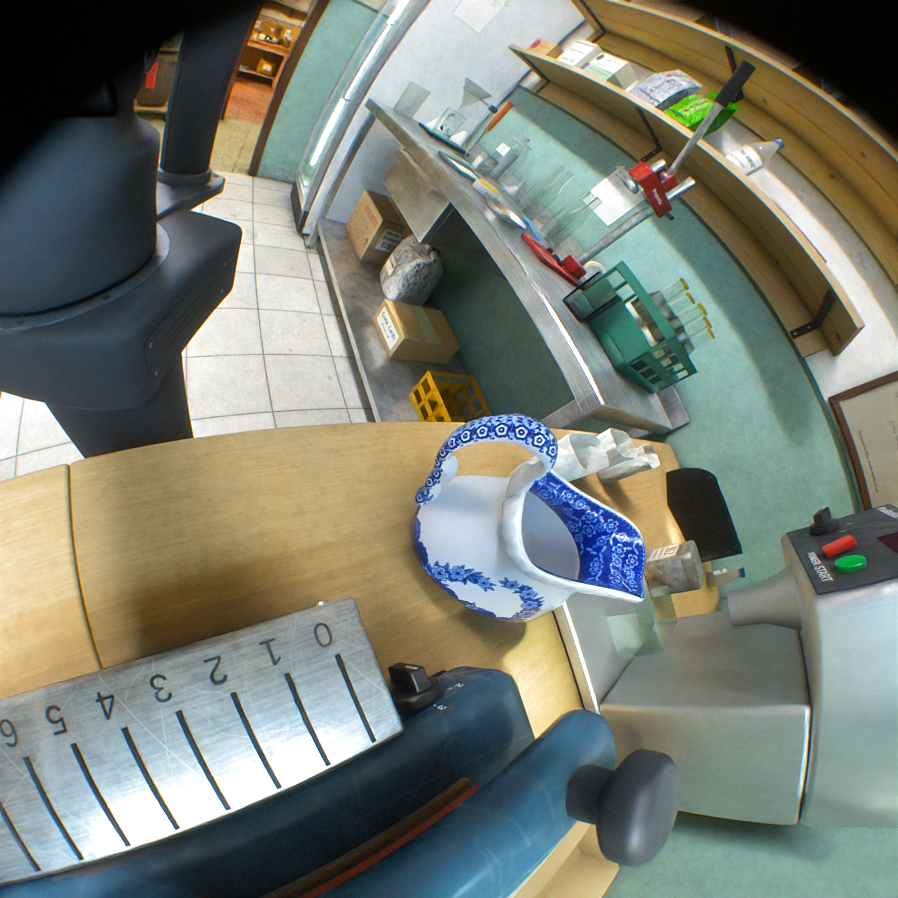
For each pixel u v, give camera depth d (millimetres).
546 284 497
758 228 373
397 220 984
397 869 63
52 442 466
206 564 131
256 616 141
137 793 52
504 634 239
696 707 190
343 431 197
